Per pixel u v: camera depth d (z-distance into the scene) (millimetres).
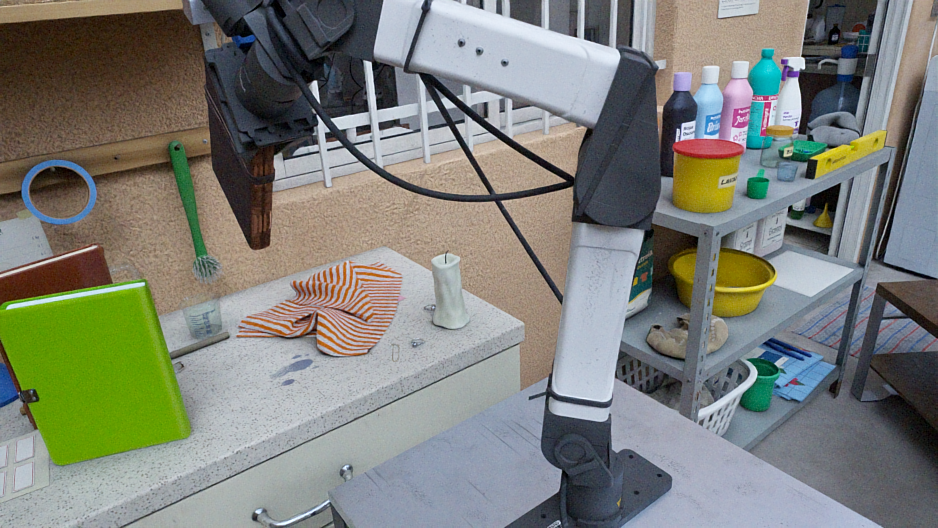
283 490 816
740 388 1716
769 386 1897
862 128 2848
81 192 968
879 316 1995
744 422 1897
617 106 439
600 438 577
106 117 957
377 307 1068
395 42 464
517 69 463
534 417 808
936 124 2697
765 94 1807
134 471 728
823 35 4401
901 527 1641
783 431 2021
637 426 779
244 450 759
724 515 641
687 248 2064
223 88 576
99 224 997
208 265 1088
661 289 1908
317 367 912
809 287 1860
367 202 1282
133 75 962
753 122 1852
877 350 2403
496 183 1476
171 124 1016
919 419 2027
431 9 454
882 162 1777
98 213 991
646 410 807
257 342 989
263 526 814
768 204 1440
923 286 1952
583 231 496
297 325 1017
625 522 640
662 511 652
